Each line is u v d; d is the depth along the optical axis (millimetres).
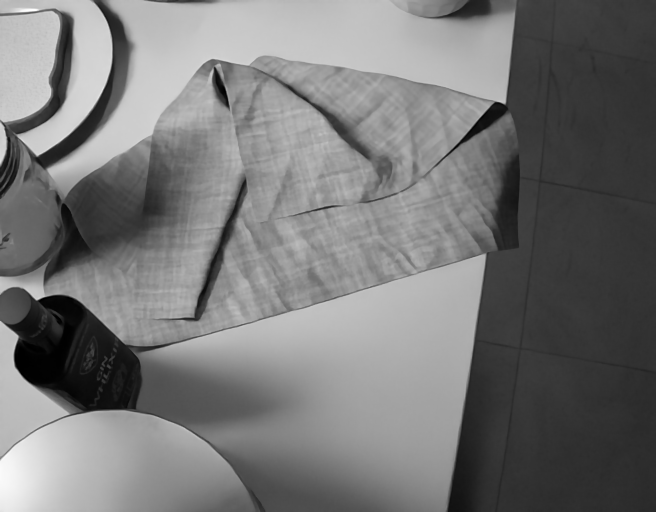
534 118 1462
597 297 1340
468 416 1280
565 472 1242
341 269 591
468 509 1229
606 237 1377
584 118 1460
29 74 643
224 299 586
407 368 565
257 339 576
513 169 625
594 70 1496
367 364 567
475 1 672
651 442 1251
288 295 585
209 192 611
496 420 1275
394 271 589
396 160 614
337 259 593
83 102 634
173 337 577
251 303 584
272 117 619
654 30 1527
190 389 565
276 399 561
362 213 605
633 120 1456
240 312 582
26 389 569
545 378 1296
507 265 1365
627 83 1484
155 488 437
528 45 1519
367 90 633
